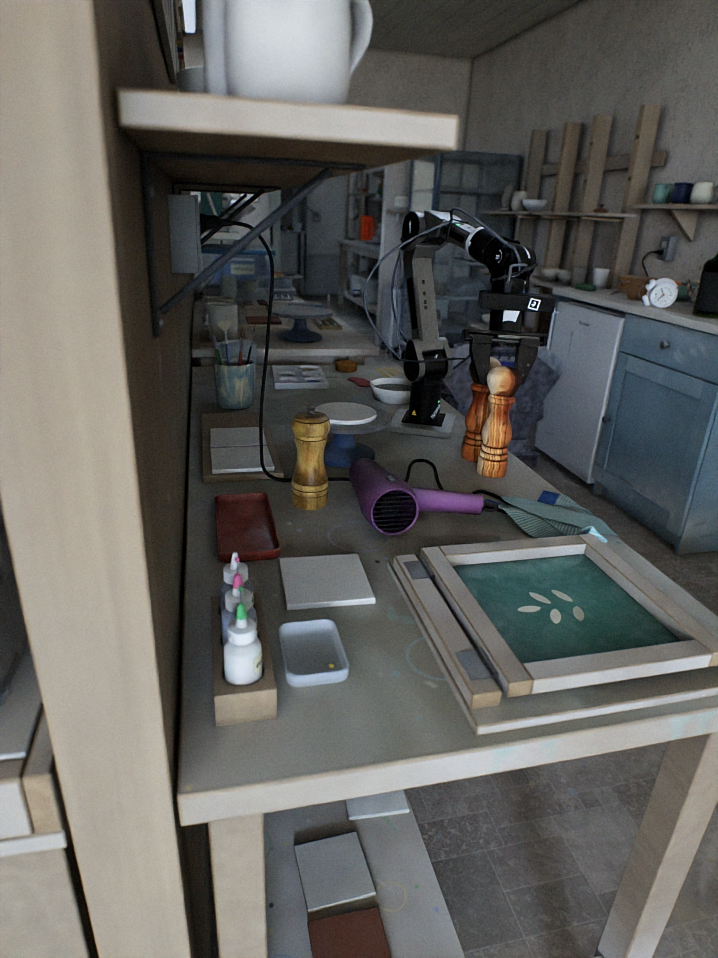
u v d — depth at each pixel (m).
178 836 0.529
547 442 3.325
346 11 0.400
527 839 1.286
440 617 0.682
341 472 1.129
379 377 1.803
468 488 1.087
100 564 0.397
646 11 3.185
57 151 0.305
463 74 5.249
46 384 0.347
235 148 0.447
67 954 0.550
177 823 0.527
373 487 0.895
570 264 3.801
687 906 1.164
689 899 1.176
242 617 0.550
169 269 0.886
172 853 0.515
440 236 1.215
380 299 5.866
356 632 0.699
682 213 2.900
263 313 2.575
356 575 0.793
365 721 0.576
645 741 0.602
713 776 0.700
